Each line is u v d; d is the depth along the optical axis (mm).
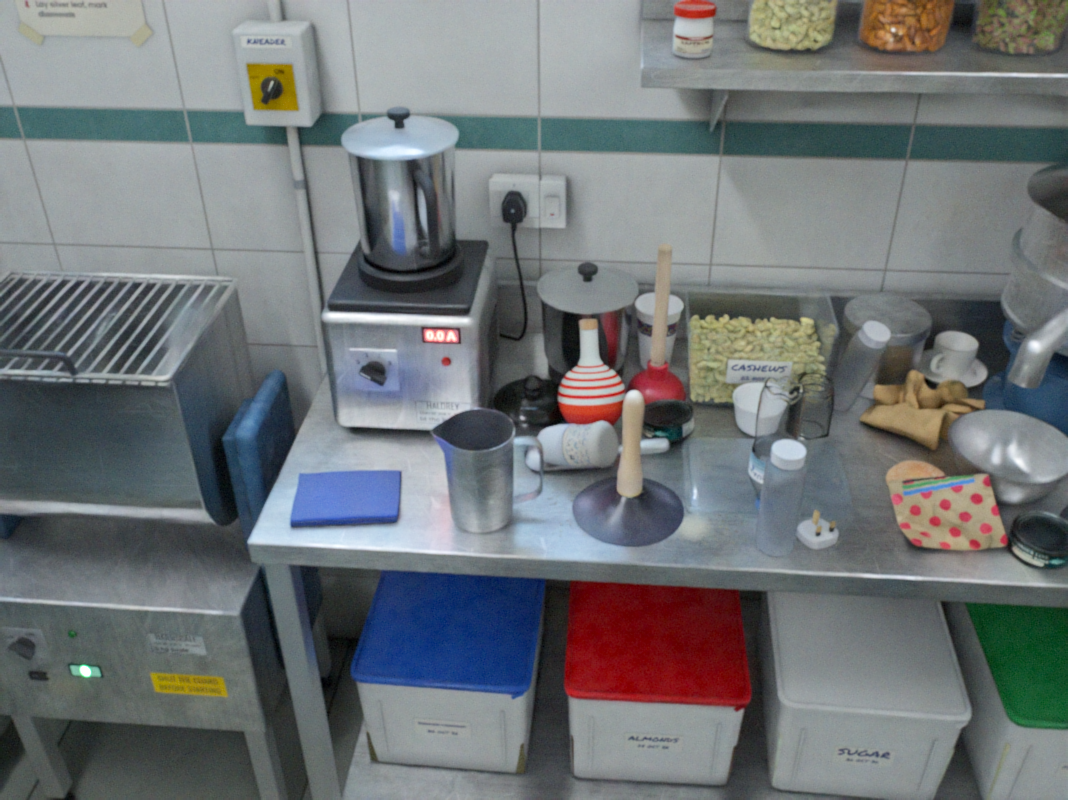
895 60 1427
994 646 1822
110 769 2175
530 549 1450
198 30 1700
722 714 1756
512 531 1482
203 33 1702
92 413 1579
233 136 1796
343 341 1573
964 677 1940
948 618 2037
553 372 1792
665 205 1795
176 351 1848
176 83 1752
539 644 2060
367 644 1841
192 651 1773
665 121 1714
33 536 1875
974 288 1830
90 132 1815
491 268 1687
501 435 1481
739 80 1409
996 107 1654
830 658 1803
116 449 1615
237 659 1774
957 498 1442
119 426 1589
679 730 1788
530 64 1682
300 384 2073
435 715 1823
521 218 1764
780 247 1820
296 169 1795
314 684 1665
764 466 1433
